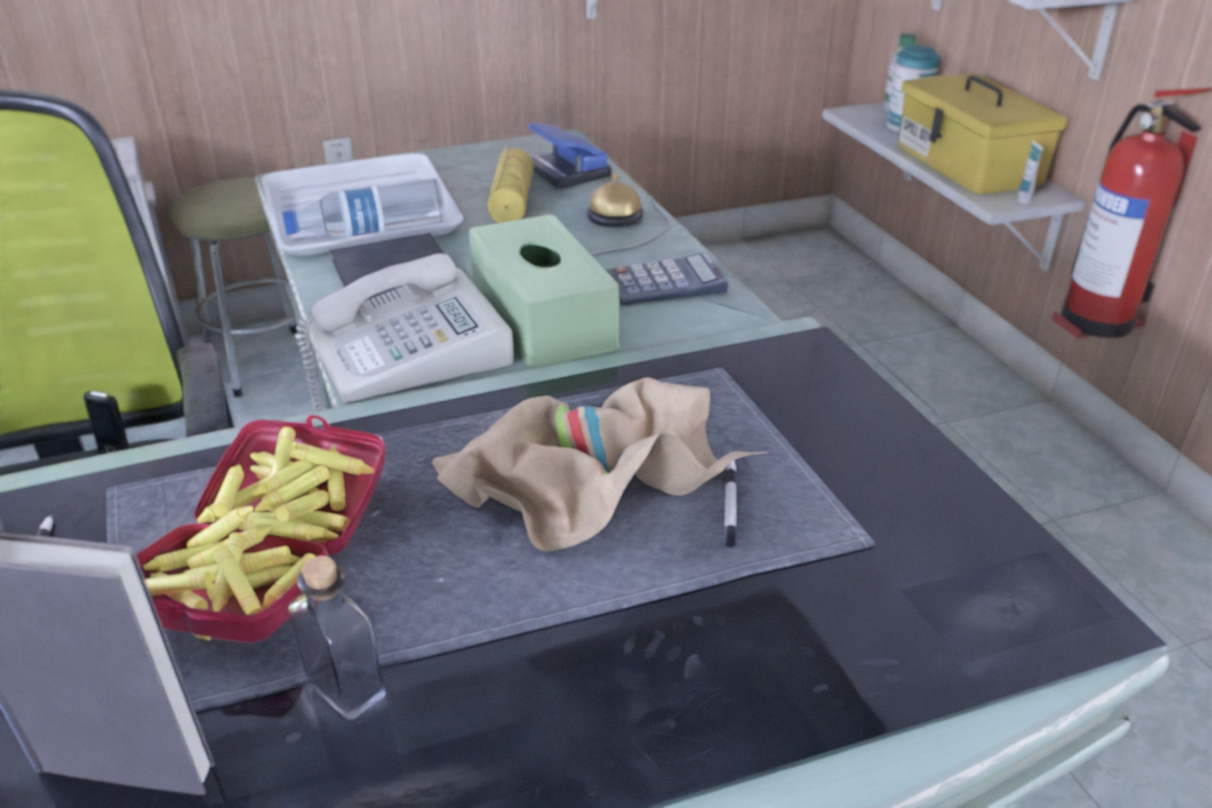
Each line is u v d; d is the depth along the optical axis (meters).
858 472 1.109
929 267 2.935
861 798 0.816
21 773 0.833
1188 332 2.164
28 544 0.700
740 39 2.890
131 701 0.752
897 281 3.078
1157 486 2.347
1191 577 2.122
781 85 3.015
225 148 2.631
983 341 2.796
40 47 2.354
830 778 0.830
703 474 1.009
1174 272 2.159
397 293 1.367
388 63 2.634
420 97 2.712
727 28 2.859
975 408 2.582
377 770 0.832
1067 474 2.382
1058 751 0.959
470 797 0.812
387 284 1.320
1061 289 2.480
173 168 2.619
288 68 2.563
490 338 1.270
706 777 0.823
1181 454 2.261
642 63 2.845
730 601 0.968
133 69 2.449
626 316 1.403
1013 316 2.665
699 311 1.410
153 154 2.582
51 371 1.631
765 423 1.171
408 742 0.853
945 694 0.882
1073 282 2.213
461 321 1.289
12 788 0.822
